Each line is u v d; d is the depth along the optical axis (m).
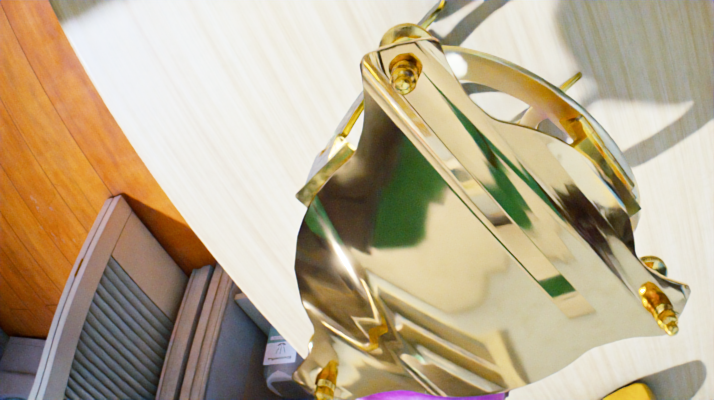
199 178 0.239
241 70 0.219
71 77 1.209
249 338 1.341
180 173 0.238
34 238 1.433
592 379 0.314
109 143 1.287
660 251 0.270
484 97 0.229
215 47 0.215
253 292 0.270
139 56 0.214
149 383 1.095
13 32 1.151
